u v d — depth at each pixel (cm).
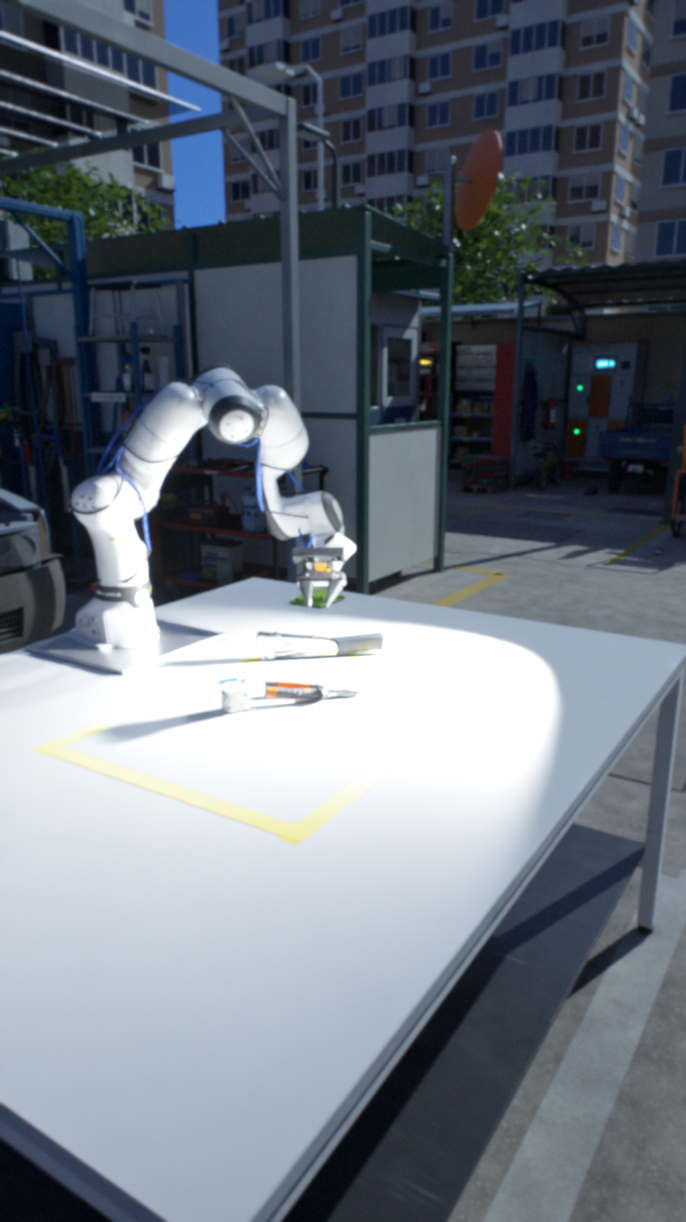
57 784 127.2
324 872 104.5
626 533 762.1
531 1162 149.7
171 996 83.5
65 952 89.9
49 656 186.1
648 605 519.1
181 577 514.9
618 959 202.1
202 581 512.0
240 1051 76.6
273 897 99.4
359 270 471.0
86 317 572.4
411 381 1147.9
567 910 182.9
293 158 386.6
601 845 208.4
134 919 95.4
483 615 218.3
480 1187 145.1
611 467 1012.9
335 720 151.1
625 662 182.0
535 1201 142.6
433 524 593.5
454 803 121.5
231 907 97.5
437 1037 147.6
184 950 90.2
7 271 784.0
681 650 190.0
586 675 174.0
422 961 88.5
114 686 167.9
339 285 481.3
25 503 372.9
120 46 299.7
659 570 614.3
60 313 595.1
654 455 950.0
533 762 134.5
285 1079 73.6
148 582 191.2
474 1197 143.3
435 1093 136.0
